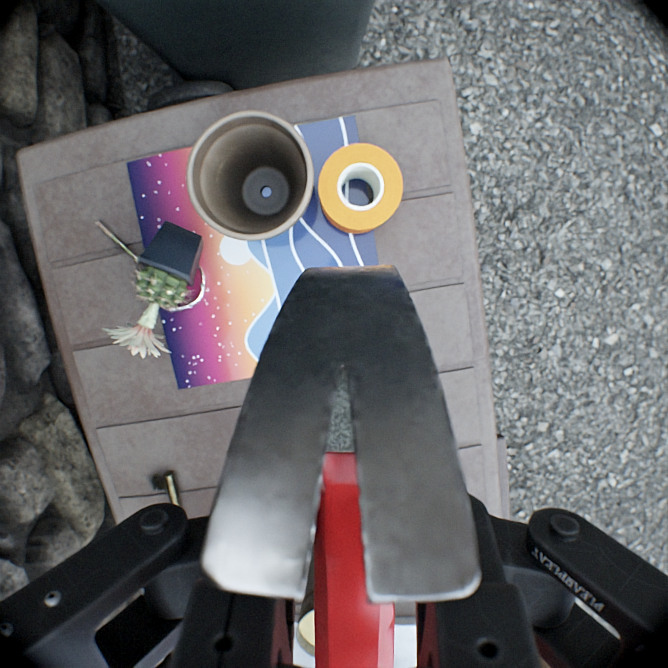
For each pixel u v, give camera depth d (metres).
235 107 0.424
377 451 0.051
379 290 0.077
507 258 0.996
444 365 0.474
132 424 0.486
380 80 0.420
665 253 0.989
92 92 0.871
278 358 0.064
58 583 0.055
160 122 0.426
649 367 1.039
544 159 0.941
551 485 1.106
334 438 0.090
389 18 0.891
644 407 1.067
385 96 0.423
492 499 0.509
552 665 0.060
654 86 0.909
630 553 0.057
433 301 0.460
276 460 0.051
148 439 0.490
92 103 0.897
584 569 0.056
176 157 0.430
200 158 0.347
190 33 0.581
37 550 0.492
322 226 0.444
